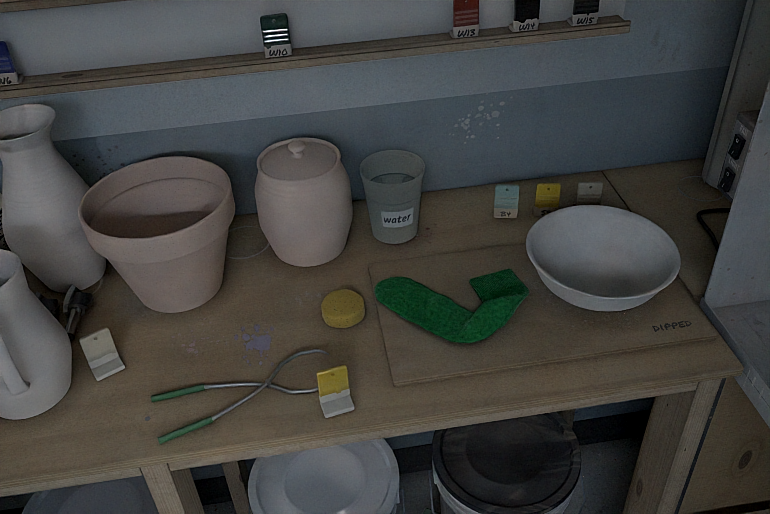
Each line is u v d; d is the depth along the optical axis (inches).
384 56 48.28
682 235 52.47
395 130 54.72
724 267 45.54
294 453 62.02
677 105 57.18
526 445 61.63
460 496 57.75
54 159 45.90
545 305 46.72
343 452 61.88
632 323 45.12
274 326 46.98
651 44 53.62
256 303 48.78
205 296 48.48
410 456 79.00
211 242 44.68
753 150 40.30
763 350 44.60
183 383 43.52
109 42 47.04
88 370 44.68
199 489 76.91
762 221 43.65
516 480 59.04
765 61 49.85
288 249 50.09
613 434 82.24
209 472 75.71
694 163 59.78
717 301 47.34
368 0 47.94
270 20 46.40
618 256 48.86
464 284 48.64
